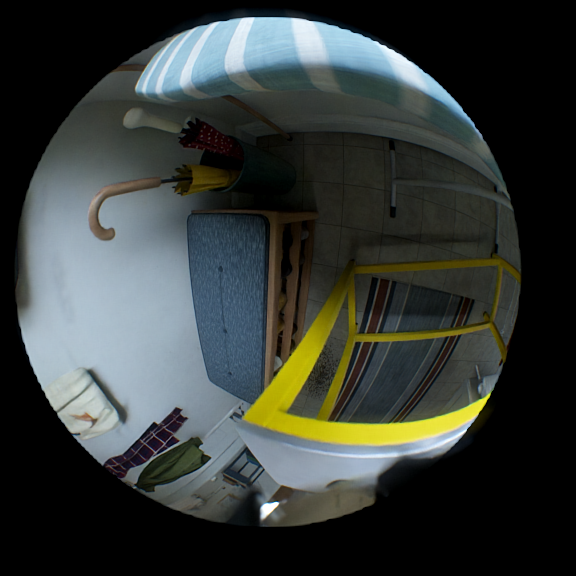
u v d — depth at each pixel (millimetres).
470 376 553
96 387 345
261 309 601
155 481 382
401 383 879
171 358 755
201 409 978
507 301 339
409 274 762
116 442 377
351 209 831
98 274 432
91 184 337
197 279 705
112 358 482
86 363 372
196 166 438
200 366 941
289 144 869
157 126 296
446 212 577
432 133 382
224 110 597
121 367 516
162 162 547
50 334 243
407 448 82
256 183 670
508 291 332
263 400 223
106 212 418
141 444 449
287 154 893
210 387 1040
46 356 200
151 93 79
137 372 585
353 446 120
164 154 541
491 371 379
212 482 1184
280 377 265
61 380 211
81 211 333
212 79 56
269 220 533
